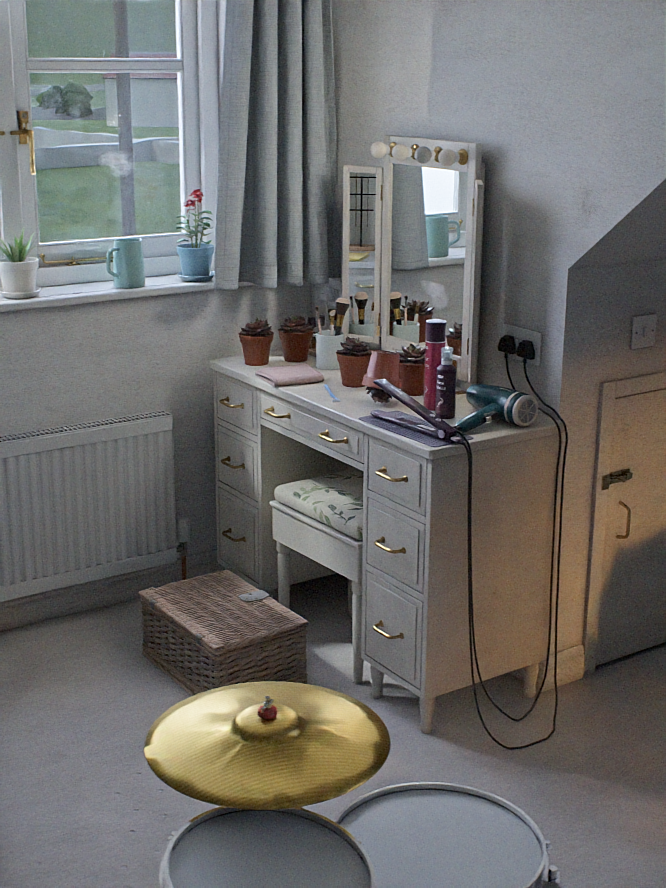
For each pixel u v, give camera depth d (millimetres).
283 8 3597
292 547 3561
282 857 1657
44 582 3691
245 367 3697
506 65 3170
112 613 3870
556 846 2744
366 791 2944
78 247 3784
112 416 3796
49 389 3662
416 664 3139
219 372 3767
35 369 3623
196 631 3308
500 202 3267
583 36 2941
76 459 3653
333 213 3896
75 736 3172
